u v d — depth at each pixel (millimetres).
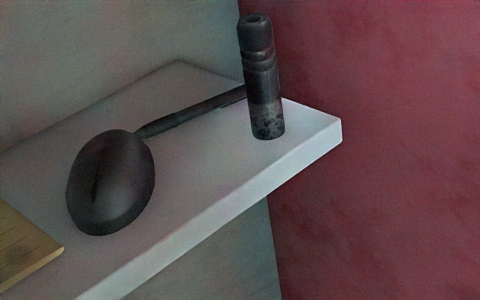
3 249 511
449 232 665
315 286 858
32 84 640
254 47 549
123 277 491
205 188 548
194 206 532
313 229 810
